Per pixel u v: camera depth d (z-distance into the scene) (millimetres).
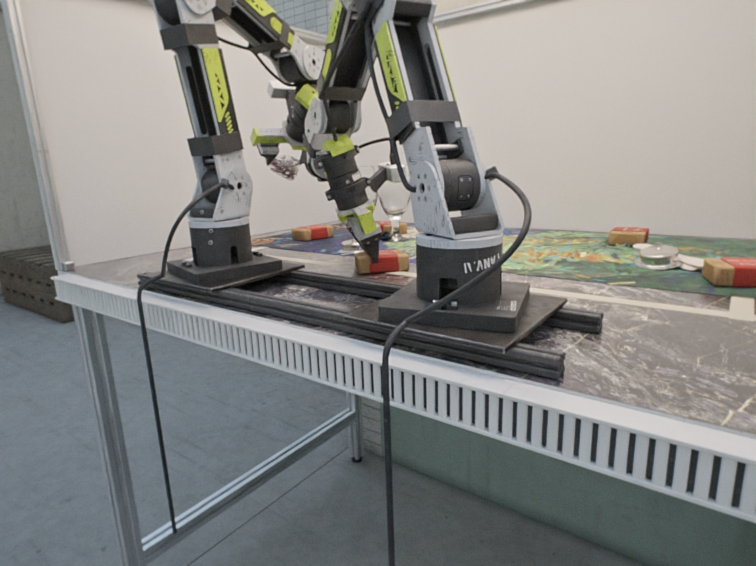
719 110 1027
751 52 979
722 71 1011
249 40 842
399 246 1122
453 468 1696
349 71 764
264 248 1172
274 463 1507
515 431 421
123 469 1121
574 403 396
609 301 650
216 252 764
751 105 996
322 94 742
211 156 798
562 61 1183
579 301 656
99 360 1058
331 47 703
